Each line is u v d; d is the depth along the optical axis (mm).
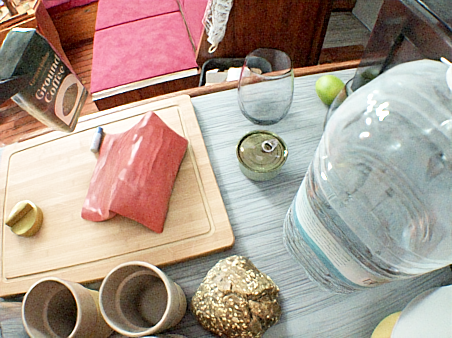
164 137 408
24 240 387
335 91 487
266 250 400
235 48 1185
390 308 345
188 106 511
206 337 341
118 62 1299
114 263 372
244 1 991
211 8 986
